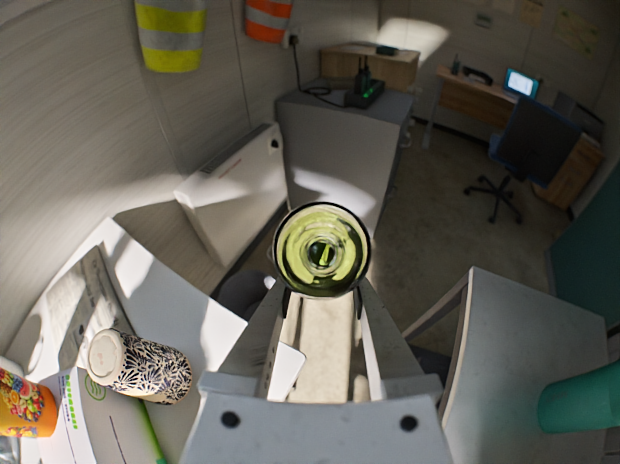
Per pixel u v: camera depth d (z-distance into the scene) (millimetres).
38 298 317
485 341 279
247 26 592
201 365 276
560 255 974
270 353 111
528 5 812
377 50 999
